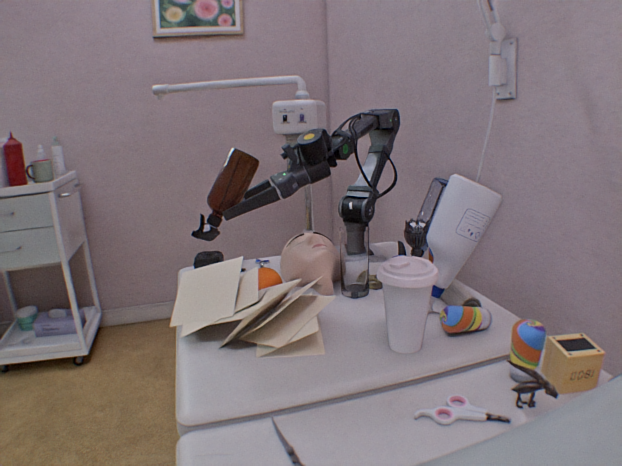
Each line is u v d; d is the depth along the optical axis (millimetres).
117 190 2042
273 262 1177
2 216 1498
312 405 615
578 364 560
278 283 890
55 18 1752
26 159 1872
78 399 1567
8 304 2004
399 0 1400
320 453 501
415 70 1370
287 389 630
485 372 646
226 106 2097
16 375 1702
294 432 539
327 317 853
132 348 1960
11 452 1251
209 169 2152
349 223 1160
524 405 561
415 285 655
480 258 1163
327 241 1027
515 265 1027
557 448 379
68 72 1835
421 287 666
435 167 1333
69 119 1891
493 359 701
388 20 1497
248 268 1138
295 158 964
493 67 945
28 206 1553
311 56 2153
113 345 1985
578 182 813
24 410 1475
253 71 2090
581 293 833
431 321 818
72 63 1830
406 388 625
